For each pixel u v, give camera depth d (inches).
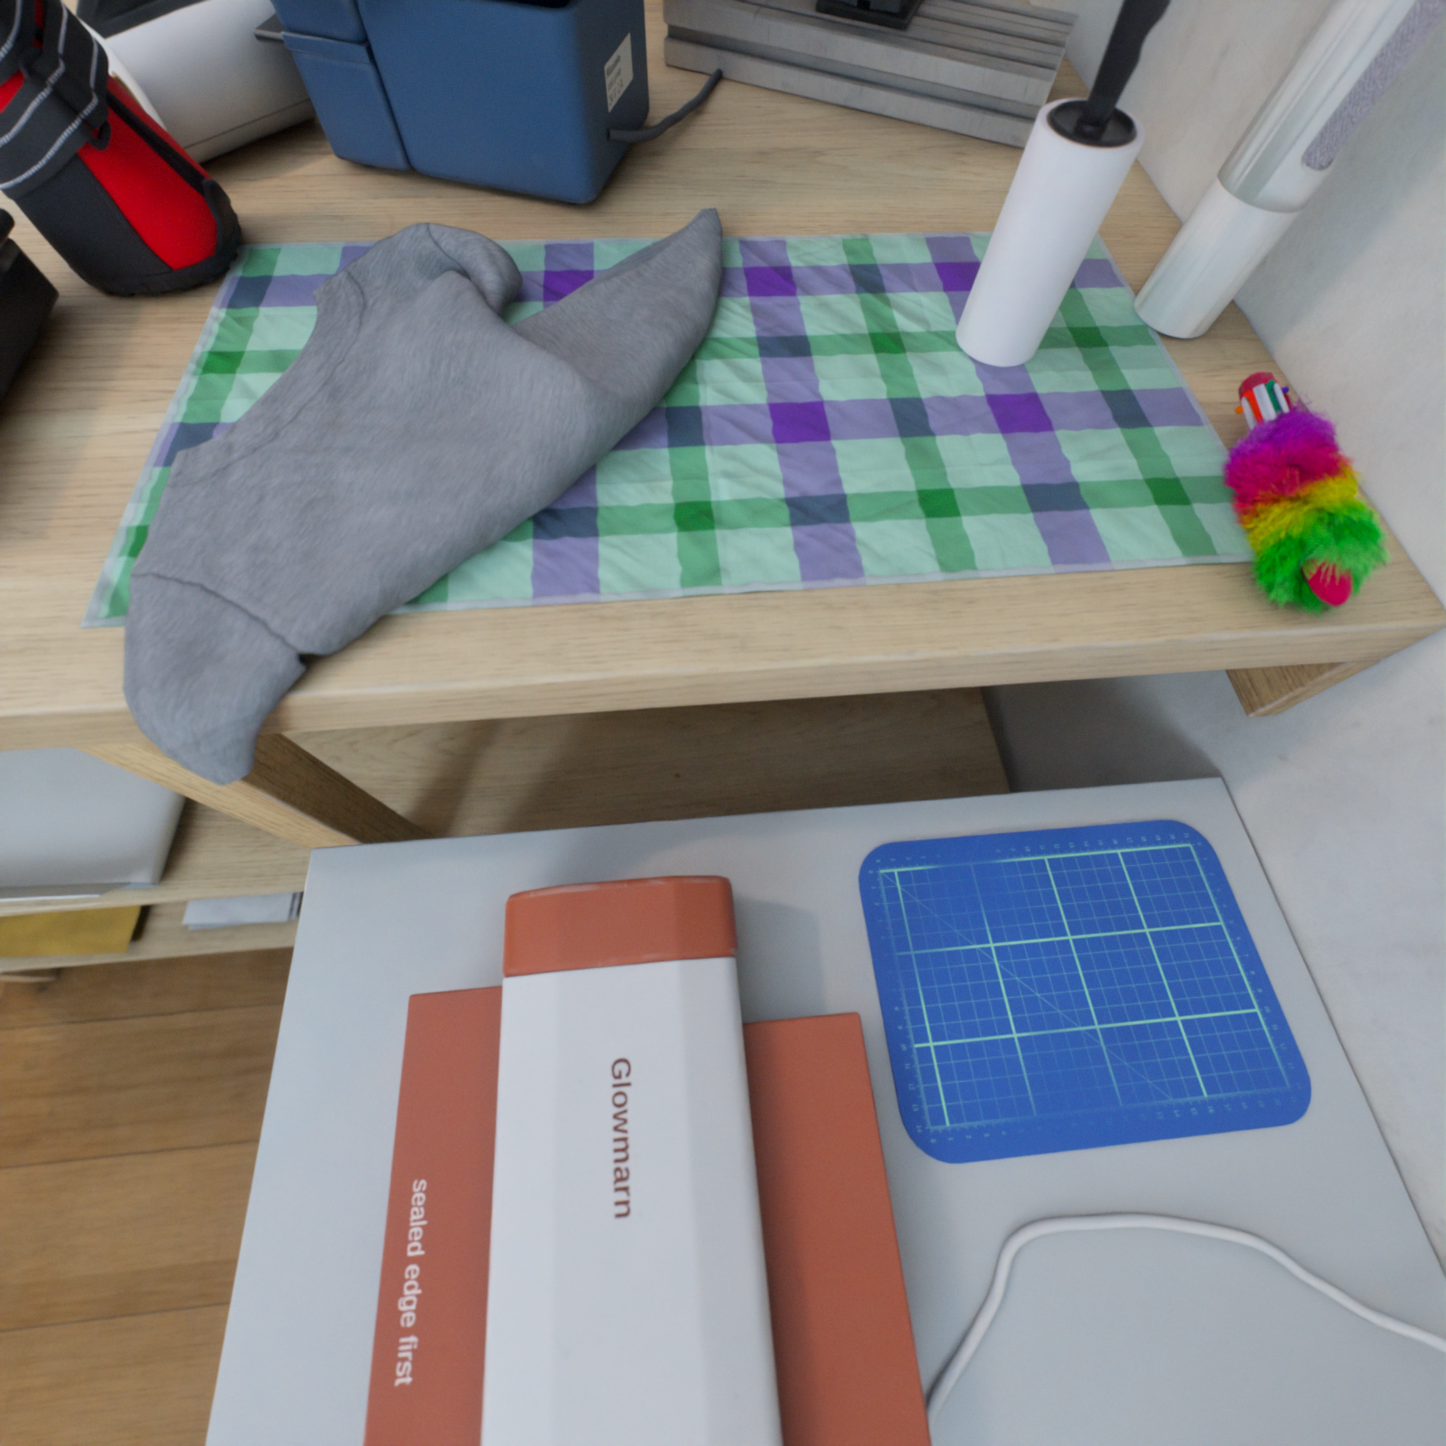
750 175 17.90
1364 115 11.80
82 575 11.56
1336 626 11.95
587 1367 9.95
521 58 14.23
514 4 13.55
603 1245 10.59
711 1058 11.95
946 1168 13.44
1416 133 12.26
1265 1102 14.06
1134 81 19.03
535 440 11.96
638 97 17.56
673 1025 12.02
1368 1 10.58
